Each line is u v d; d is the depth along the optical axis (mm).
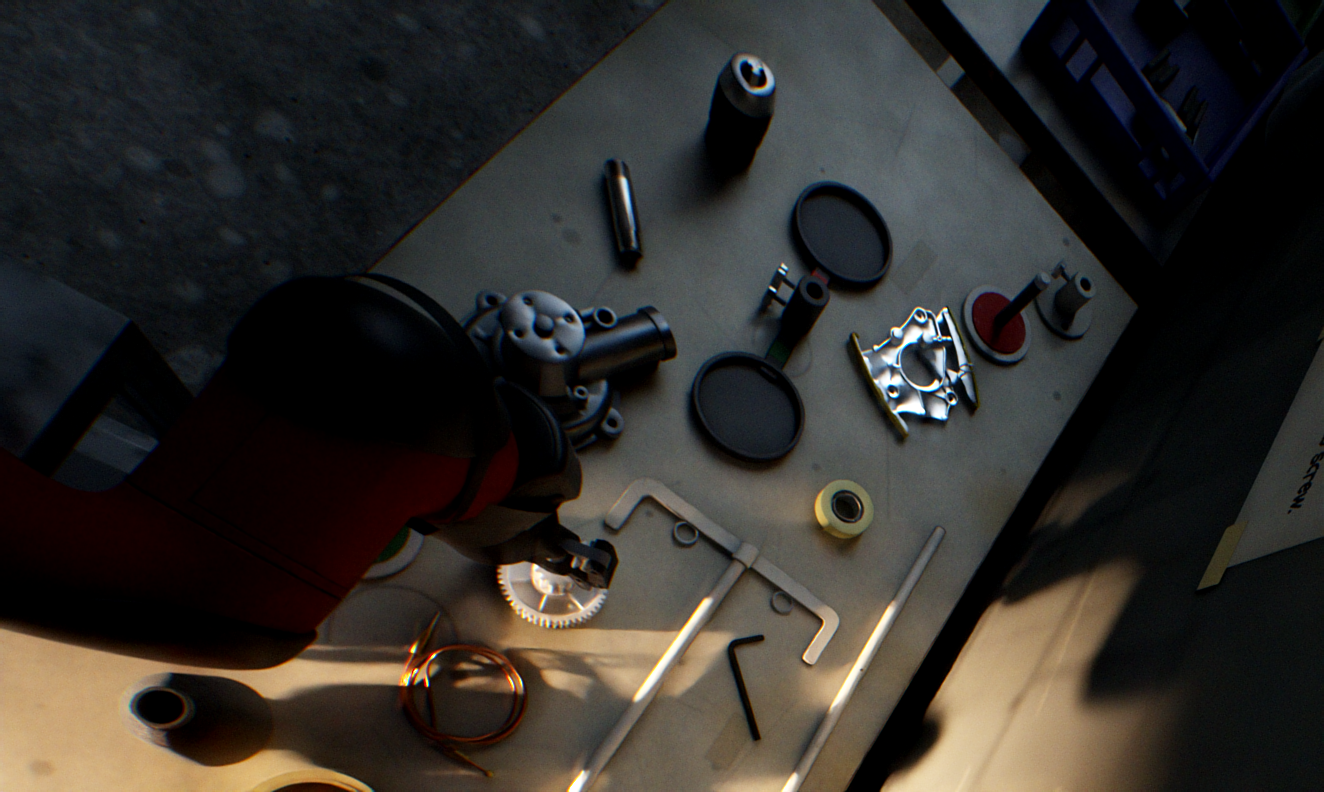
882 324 876
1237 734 461
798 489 821
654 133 745
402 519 400
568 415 678
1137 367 1047
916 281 900
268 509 348
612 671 721
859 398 860
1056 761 605
